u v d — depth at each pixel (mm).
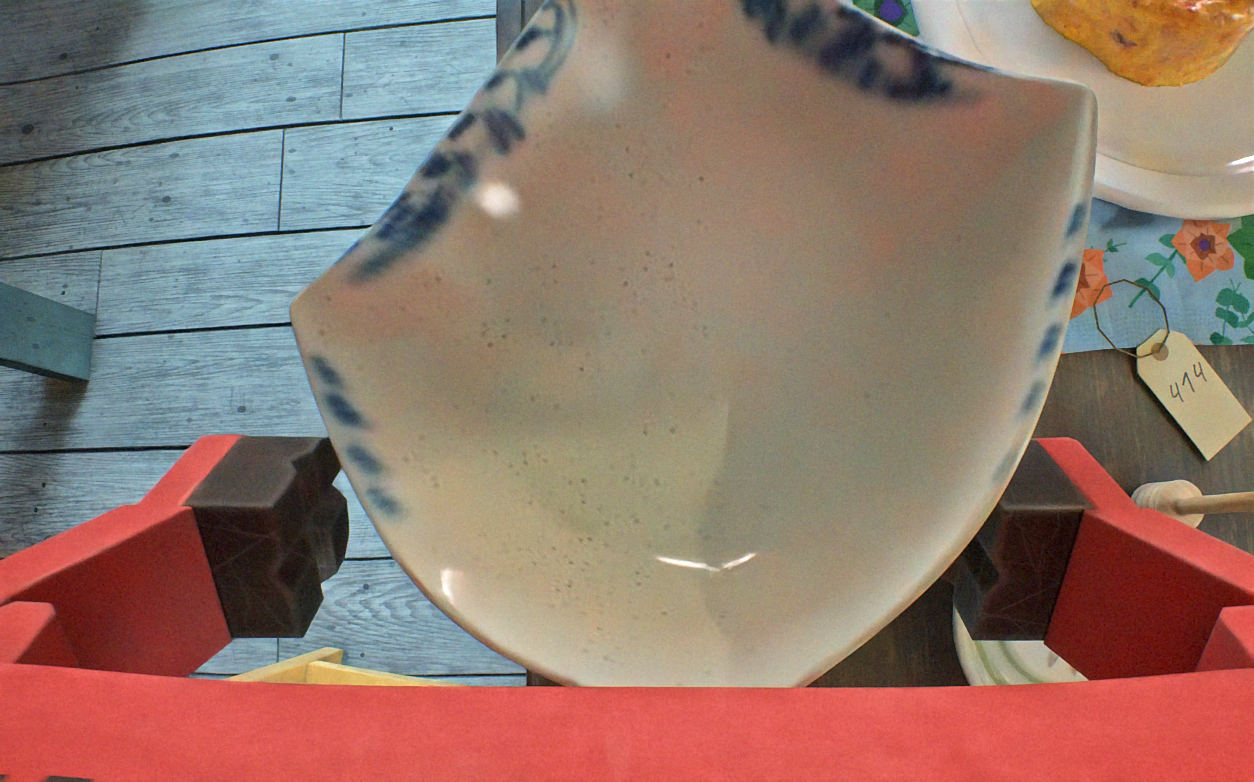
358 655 1243
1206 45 320
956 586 93
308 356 96
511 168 104
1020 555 84
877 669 327
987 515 79
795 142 105
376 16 1439
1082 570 82
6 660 59
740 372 110
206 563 83
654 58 108
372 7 1443
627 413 112
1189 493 302
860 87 97
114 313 1389
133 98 1464
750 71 104
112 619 75
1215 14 306
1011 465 79
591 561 100
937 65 91
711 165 112
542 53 101
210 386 1346
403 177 1379
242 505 81
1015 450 79
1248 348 334
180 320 1373
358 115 1408
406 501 92
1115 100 349
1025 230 90
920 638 328
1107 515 80
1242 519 322
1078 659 84
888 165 98
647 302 115
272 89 1434
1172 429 332
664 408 111
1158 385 333
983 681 303
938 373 96
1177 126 344
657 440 110
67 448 1355
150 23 1492
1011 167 94
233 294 1371
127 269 1401
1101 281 345
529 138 104
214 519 82
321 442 94
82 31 1509
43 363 1261
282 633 88
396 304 99
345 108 1413
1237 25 310
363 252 97
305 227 1380
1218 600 69
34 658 61
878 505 96
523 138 104
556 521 103
